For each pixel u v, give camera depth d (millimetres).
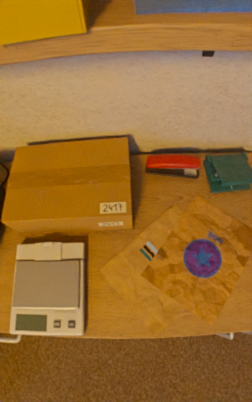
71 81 455
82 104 514
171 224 563
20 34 144
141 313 478
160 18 153
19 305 467
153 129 594
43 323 455
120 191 509
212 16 152
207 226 554
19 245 534
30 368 1031
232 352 1020
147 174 629
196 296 485
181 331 457
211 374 984
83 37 158
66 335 465
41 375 1017
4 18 134
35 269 501
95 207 496
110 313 482
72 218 488
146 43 163
